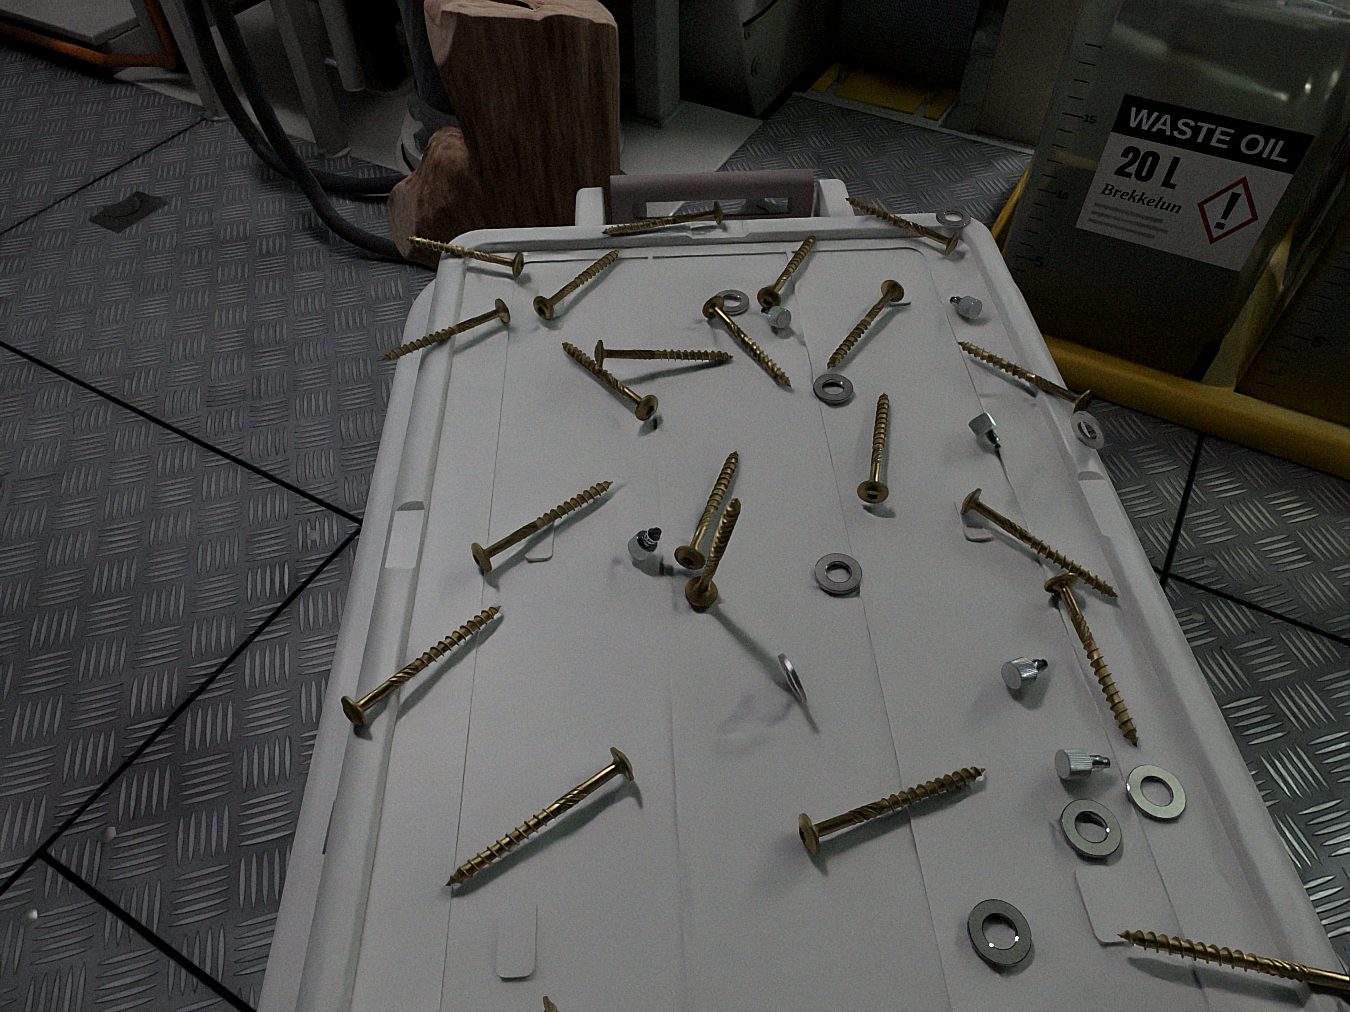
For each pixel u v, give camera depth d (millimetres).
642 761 338
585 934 300
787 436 444
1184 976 290
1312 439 857
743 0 1252
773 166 1240
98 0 1465
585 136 683
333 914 297
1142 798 324
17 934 619
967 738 343
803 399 461
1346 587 791
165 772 692
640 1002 287
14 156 1272
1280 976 281
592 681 359
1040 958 294
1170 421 920
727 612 379
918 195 1191
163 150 1279
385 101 1366
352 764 331
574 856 316
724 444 441
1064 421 439
